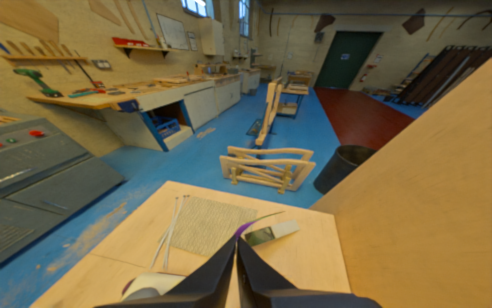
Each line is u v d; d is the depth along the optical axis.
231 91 3.399
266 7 5.630
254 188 1.446
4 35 0.992
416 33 5.305
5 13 0.970
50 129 0.845
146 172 1.564
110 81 1.639
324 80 7.446
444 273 0.146
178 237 0.309
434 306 0.146
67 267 0.855
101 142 1.721
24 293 0.757
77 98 1.146
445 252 0.150
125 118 1.533
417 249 0.175
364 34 5.825
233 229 0.329
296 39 6.180
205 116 2.579
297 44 6.304
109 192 1.321
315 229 0.342
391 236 0.211
